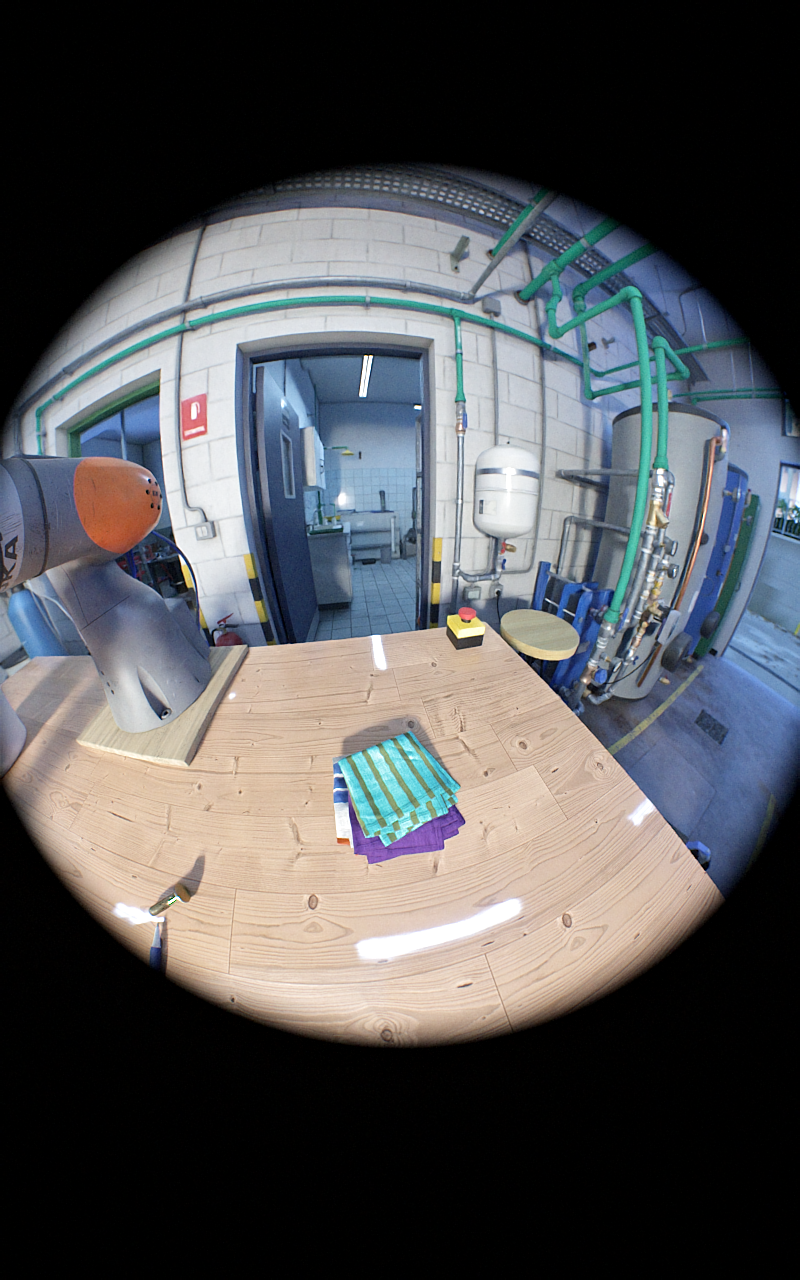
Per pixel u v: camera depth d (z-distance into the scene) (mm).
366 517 4439
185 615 395
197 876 105
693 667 1315
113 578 228
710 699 947
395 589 3304
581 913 80
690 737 779
